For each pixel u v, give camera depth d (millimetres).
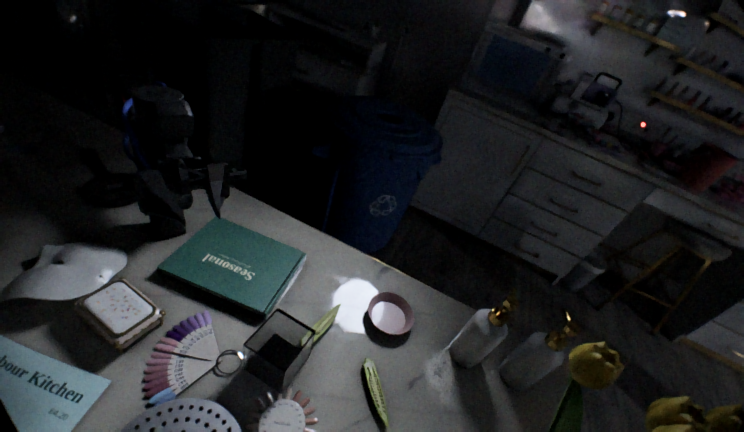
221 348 546
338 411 525
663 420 242
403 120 1602
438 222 2309
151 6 1480
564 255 2017
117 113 682
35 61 2421
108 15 2337
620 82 1722
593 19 1749
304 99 2422
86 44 2593
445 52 2138
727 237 1640
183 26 1395
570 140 1650
